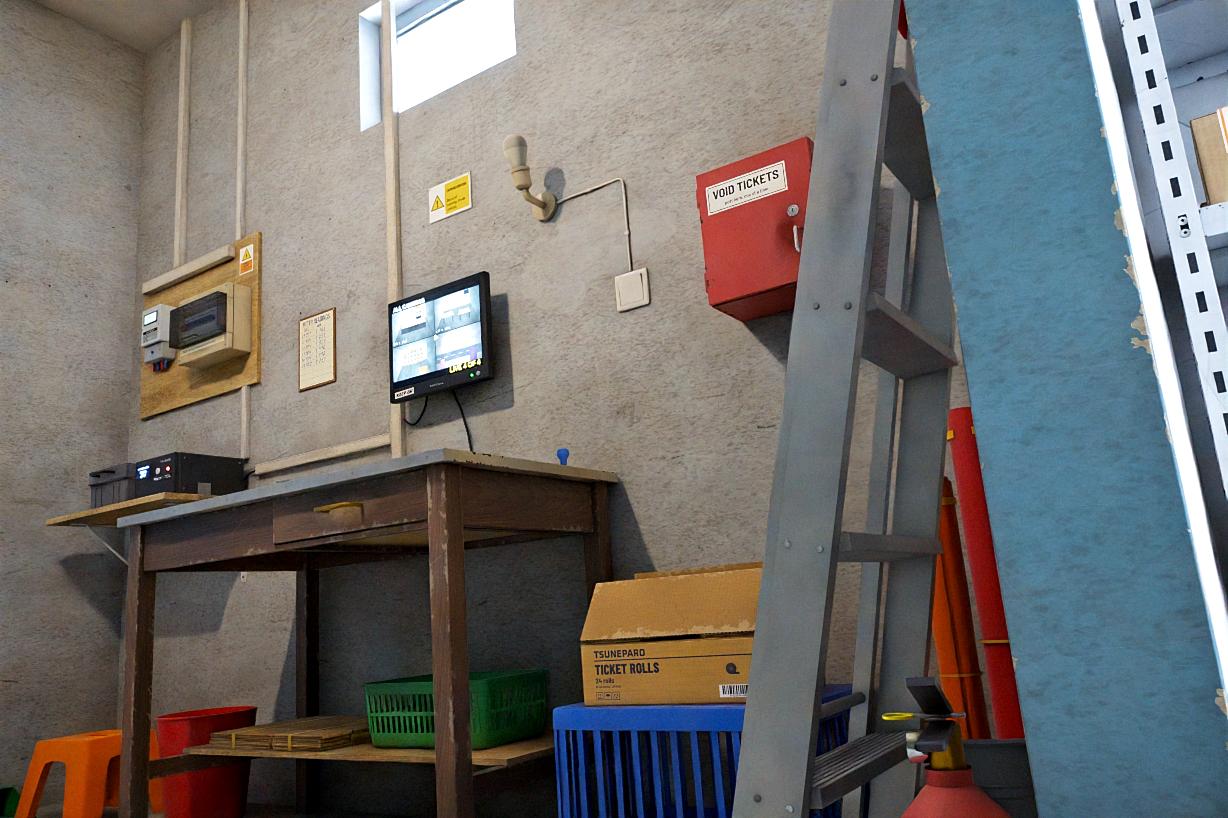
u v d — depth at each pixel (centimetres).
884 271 175.3
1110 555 60.3
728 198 179.7
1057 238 64.9
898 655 127.0
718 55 204.0
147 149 343.4
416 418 241.7
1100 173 63.9
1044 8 67.6
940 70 71.4
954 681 140.9
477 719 174.5
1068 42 66.3
